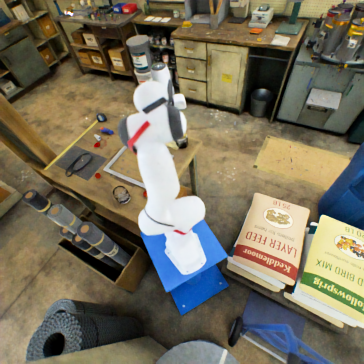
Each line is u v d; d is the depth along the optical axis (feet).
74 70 13.519
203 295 5.453
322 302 4.000
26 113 11.326
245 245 4.379
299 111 7.851
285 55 8.285
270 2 7.329
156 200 2.202
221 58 7.611
